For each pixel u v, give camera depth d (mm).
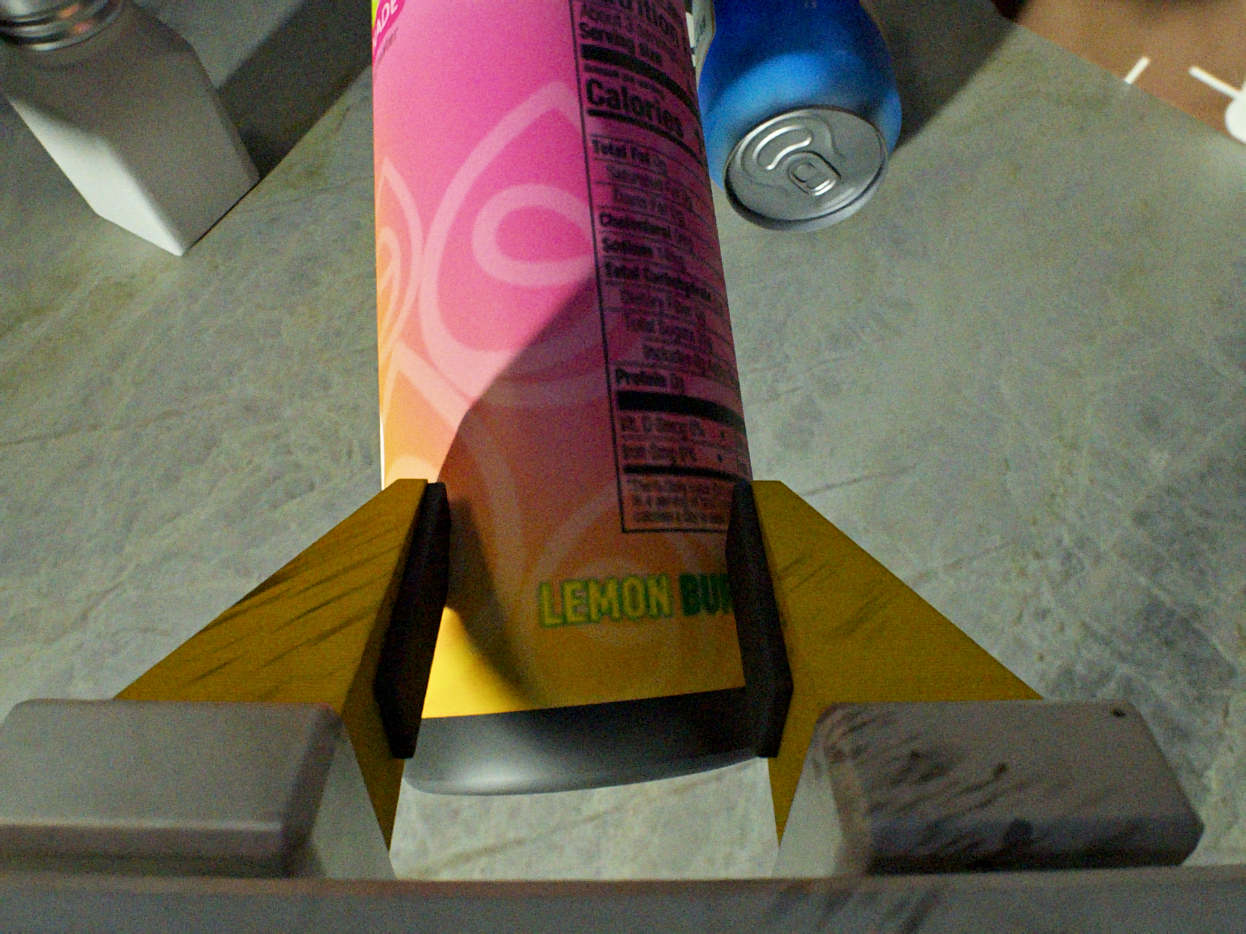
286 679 65
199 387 267
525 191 103
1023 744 57
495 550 93
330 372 269
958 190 304
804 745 68
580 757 87
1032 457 254
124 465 254
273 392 266
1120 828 53
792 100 242
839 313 279
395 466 105
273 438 258
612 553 92
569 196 103
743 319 278
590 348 98
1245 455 254
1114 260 289
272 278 287
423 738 95
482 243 102
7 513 247
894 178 307
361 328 277
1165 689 222
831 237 294
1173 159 312
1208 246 292
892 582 78
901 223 297
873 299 282
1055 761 56
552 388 97
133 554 241
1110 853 53
